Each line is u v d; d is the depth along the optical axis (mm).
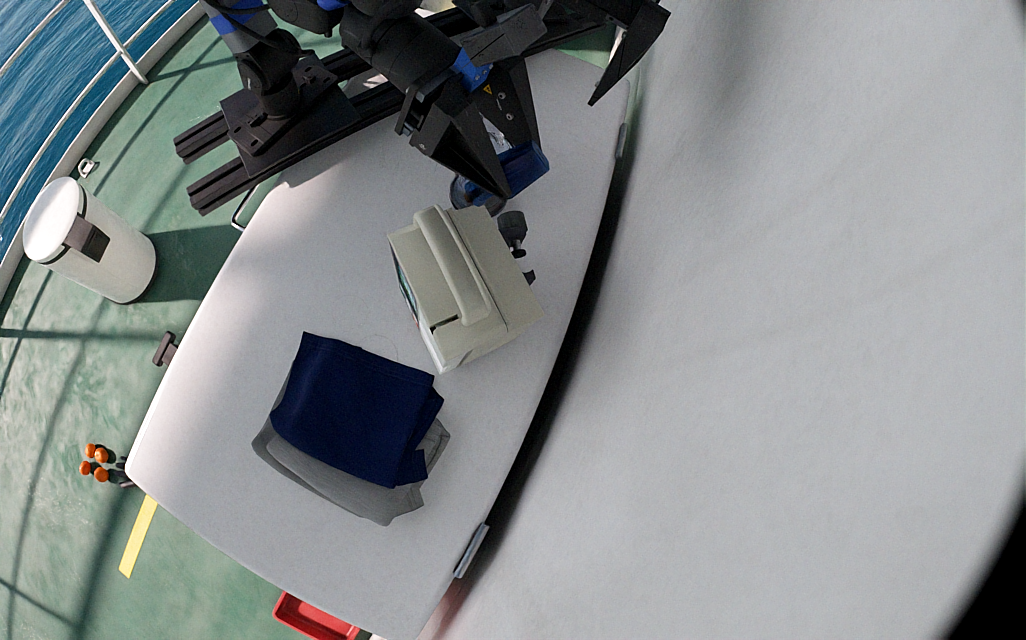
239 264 559
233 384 495
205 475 446
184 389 491
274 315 530
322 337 516
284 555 407
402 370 497
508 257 381
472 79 284
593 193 588
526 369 496
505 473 451
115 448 976
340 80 676
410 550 412
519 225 440
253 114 582
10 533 778
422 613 376
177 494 433
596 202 582
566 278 540
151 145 1411
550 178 599
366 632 786
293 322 526
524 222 446
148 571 820
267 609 806
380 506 407
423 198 590
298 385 485
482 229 390
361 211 585
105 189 1344
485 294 318
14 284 1195
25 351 1087
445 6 1469
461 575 392
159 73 1582
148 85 1556
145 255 1144
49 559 771
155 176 1351
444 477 448
